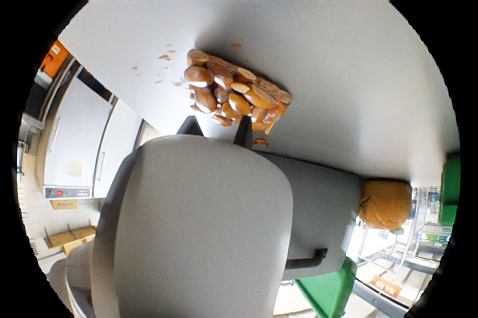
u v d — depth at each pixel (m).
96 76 0.056
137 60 0.056
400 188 0.164
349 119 0.084
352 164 0.191
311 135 0.135
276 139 0.173
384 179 0.211
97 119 0.795
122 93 0.094
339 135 0.115
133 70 0.065
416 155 0.065
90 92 0.582
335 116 0.088
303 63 0.052
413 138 0.051
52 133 0.268
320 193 0.238
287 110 0.102
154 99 0.111
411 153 0.070
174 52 0.055
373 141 0.097
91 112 0.686
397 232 0.169
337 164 0.217
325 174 0.243
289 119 0.116
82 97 0.508
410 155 0.075
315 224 0.230
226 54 0.057
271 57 0.054
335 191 0.240
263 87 0.069
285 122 0.123
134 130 1.495
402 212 0.150
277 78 0.069
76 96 0.431
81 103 0.522
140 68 0.064
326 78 0.056
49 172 0.273
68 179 0.514
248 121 0.056
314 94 0.073
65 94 0.293
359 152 0.135
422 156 0.057
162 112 0.142
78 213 0.934
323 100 0.076
